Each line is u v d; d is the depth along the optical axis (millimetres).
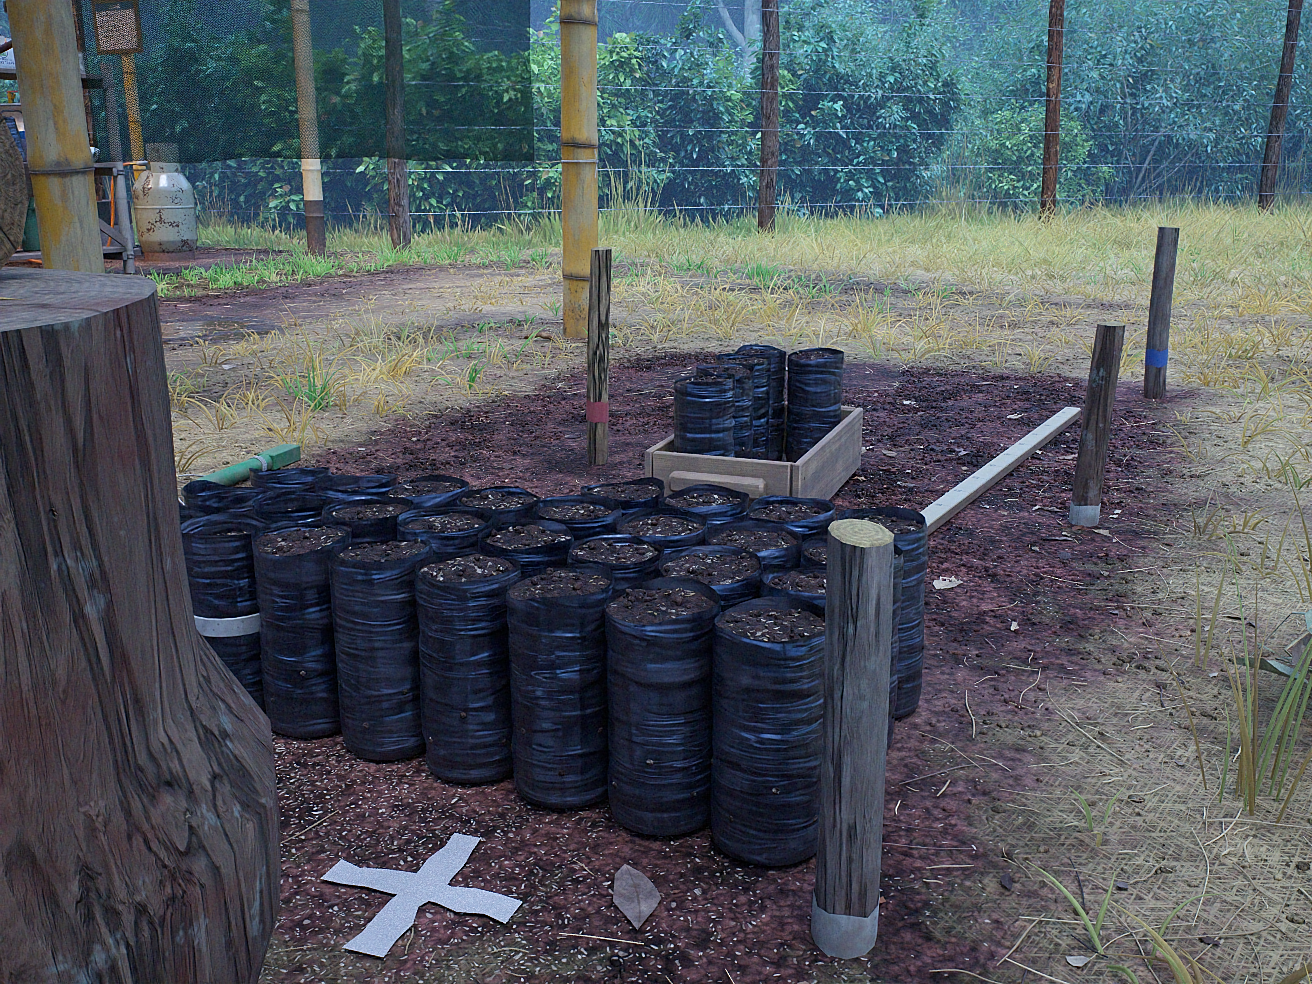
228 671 603
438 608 968
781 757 861
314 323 3890
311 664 1067
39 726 412
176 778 487
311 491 1288
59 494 418
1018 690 1189
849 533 728
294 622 1055
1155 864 891
